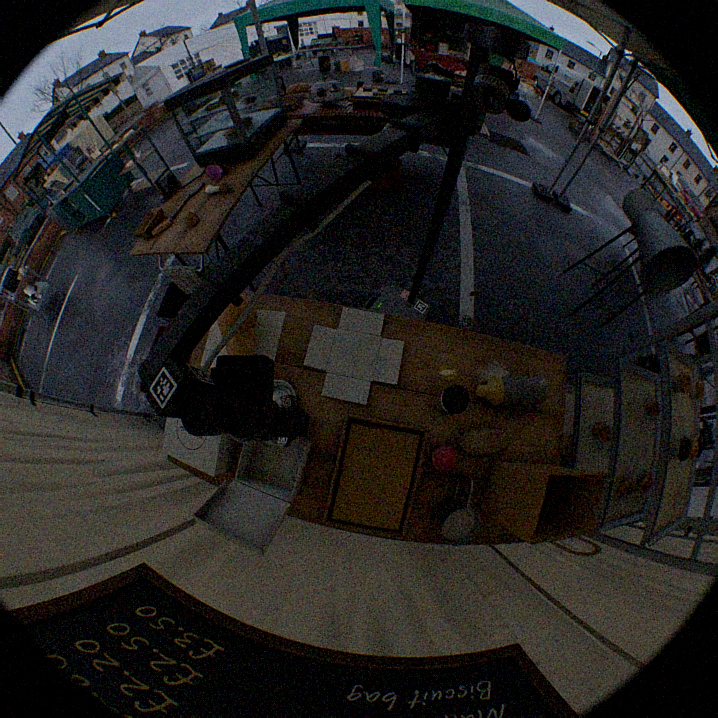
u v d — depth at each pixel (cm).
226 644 12.6
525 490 36.8
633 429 46.2
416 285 114.1
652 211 51.2
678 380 26.1
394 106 35.3
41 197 135.8
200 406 20.7
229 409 24.0
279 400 62.1
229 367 25.8
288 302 70.8
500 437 50.4
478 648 17.2
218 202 88.8
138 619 9.1
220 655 10.3
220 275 23.6
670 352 31.5
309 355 64.8
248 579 34.2
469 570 48.7
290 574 40.5
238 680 7.4
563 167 135.7
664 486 20.0
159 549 29.8
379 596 35.9
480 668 10.1
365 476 53.4
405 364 63.7
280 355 66.4
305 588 36.5
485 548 62.2
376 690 9.1
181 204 90.3
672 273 54.7
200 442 52.1
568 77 211.2
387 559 53.0
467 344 64.1
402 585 40.3
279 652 14.1
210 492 67.5
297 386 63.8
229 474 57.8
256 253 24.6
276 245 26.3
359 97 101.5
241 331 59.9
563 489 41.7
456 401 50.0
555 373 59.6
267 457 58.7
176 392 19.0
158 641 7.8
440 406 54.3
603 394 71.1
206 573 30.6
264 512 43.8
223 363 27.1
